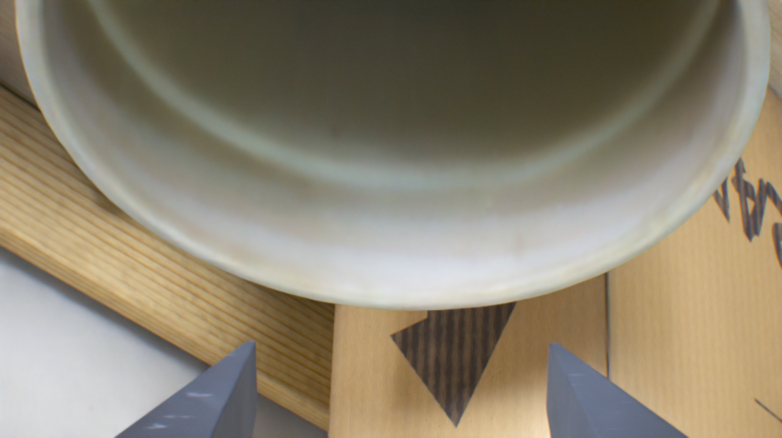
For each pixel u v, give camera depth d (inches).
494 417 28.09
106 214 37.29
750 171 32.68
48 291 37.32
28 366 36.34
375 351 30.94
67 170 36.72
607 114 23.24
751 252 31.81
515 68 24.45
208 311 39.03
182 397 9.50
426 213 24.44
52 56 20.16
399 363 30.34
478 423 28.33
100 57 21.83
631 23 22.97
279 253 23.84
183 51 23.32
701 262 30.06
